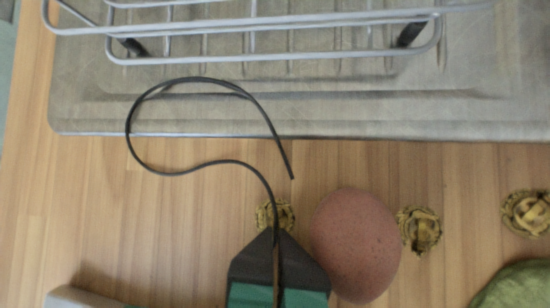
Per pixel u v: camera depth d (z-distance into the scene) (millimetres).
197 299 181
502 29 168
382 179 169
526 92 159
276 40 195
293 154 180
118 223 197
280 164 181
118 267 193
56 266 202
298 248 138
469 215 159
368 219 116
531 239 152
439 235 160
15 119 221
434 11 110
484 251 156
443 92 170
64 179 208
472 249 157
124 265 193
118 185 200
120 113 203
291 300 101
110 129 201
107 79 215
